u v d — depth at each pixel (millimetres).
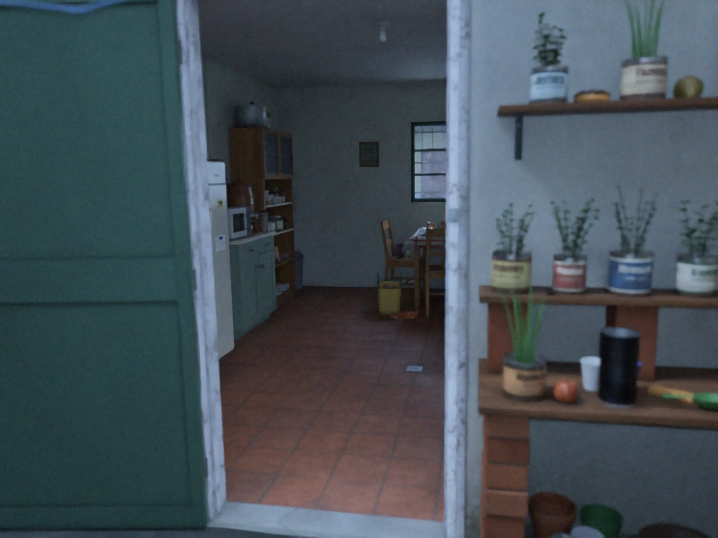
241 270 4873
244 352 4618
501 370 1855
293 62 5476
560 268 1803
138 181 2088
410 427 3194
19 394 2221
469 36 1873
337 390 3764
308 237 7293
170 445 2244
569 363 1950
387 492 2542
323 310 6023
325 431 3161
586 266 1807
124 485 2273
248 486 2611
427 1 3622
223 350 4116
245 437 3105
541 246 1936
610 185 1866
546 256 1938
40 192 2099
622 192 1862
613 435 1988
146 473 2263
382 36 4116
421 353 4517
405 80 6622
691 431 1937
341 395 3677
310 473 2716
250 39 4538
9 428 2243
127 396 2215
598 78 1824
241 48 4848
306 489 2578
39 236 2124
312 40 4606
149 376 2202
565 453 2029
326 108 6999
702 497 1964
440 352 4533
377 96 6863
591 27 1805
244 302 4946
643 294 1752
